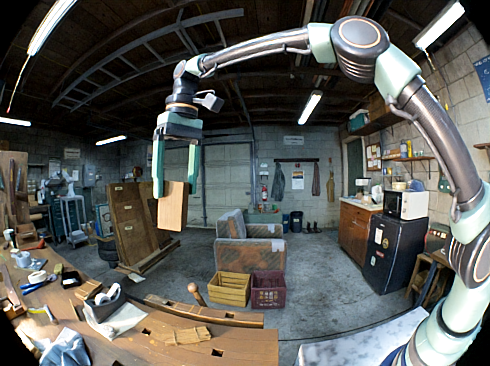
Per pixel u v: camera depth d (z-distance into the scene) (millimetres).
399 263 1102
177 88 268
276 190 3847
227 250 1751
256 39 179
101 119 2726
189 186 334
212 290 1455
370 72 123
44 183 1601
